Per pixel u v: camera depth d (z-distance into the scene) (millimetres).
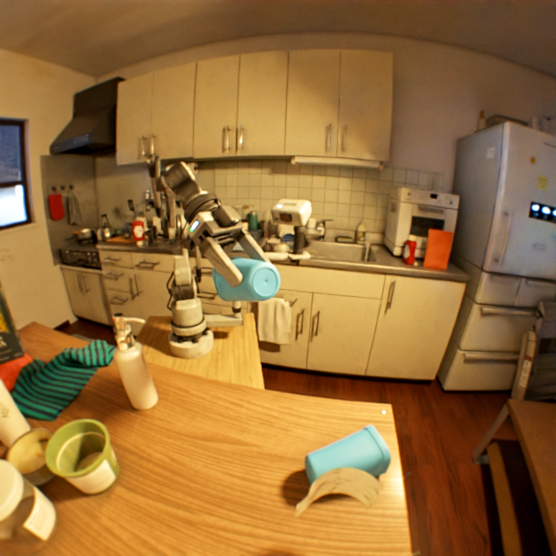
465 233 1447
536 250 1082
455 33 1133
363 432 299
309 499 188
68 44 1124
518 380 1171
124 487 237
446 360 1532
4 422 219
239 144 1526
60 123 1594
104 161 2085
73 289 1955
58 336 523
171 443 319
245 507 243
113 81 1516
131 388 348
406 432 1236
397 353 1513
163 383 439
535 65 1116
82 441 255
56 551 132
